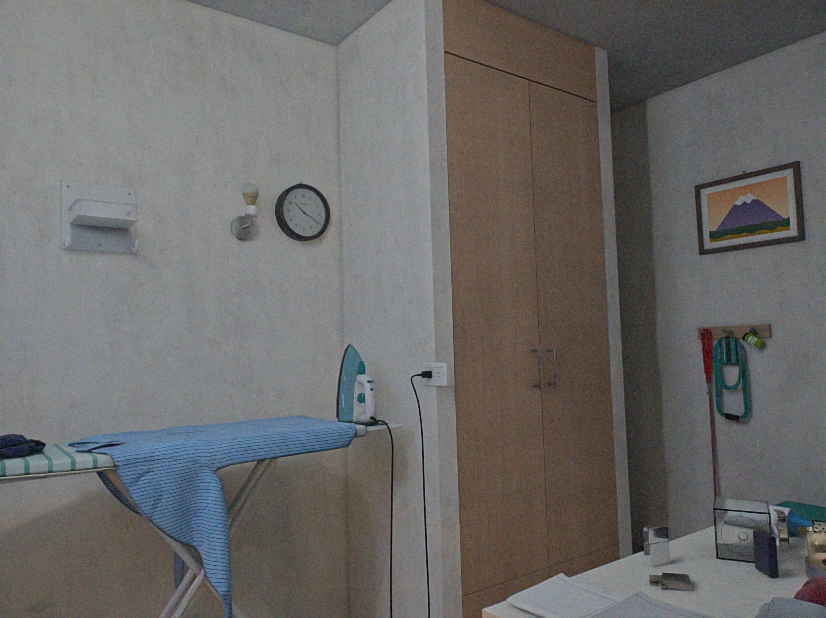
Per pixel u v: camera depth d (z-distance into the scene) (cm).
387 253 229.1
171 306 215.2
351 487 247.2
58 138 198.4
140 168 212.4
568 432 241.8
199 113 225.7
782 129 275.2
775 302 276.3
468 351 214.4
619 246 341.2
